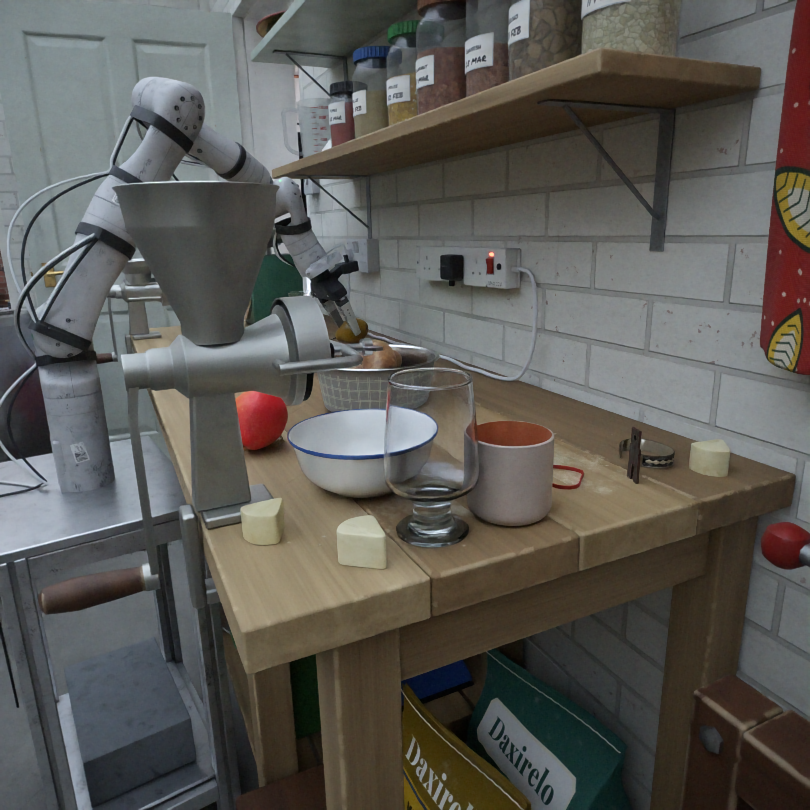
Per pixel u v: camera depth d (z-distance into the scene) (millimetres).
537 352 1067
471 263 1158
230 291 536
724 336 739
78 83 2491
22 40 2392
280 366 543
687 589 752
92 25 2458
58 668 1729
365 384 889
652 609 905
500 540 551
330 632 467
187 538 593
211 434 582
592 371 951
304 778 1018
